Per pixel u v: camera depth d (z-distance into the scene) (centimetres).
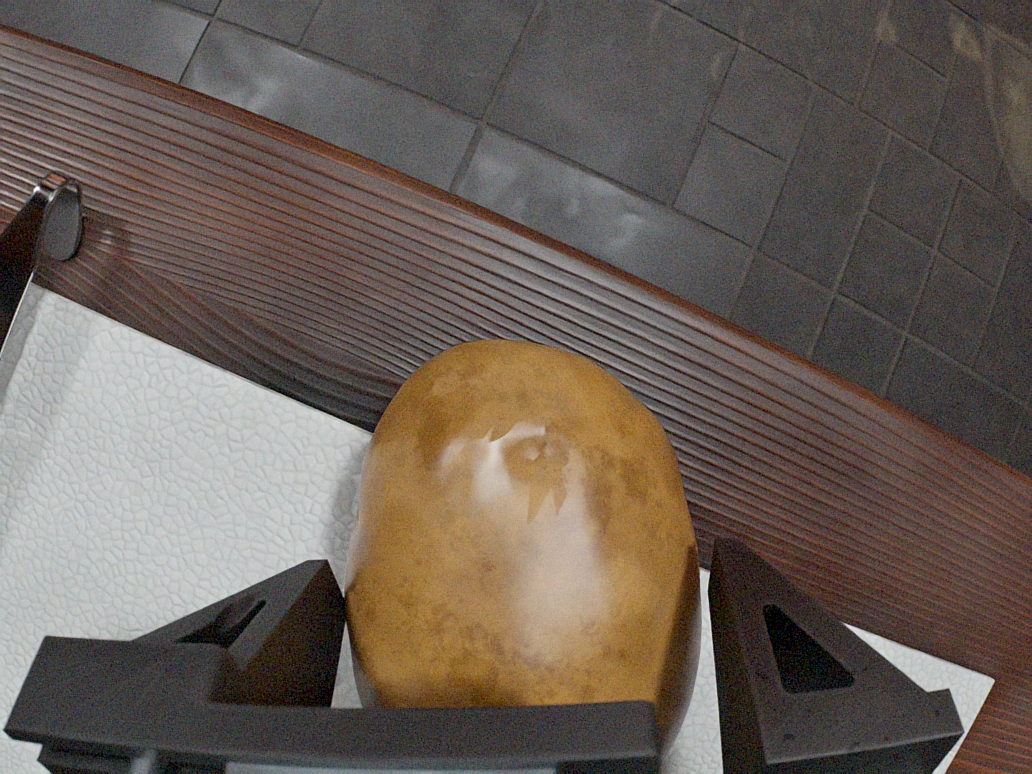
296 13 100.5
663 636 13.3
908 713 9.8
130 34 98.7
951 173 109.7
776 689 10.5
